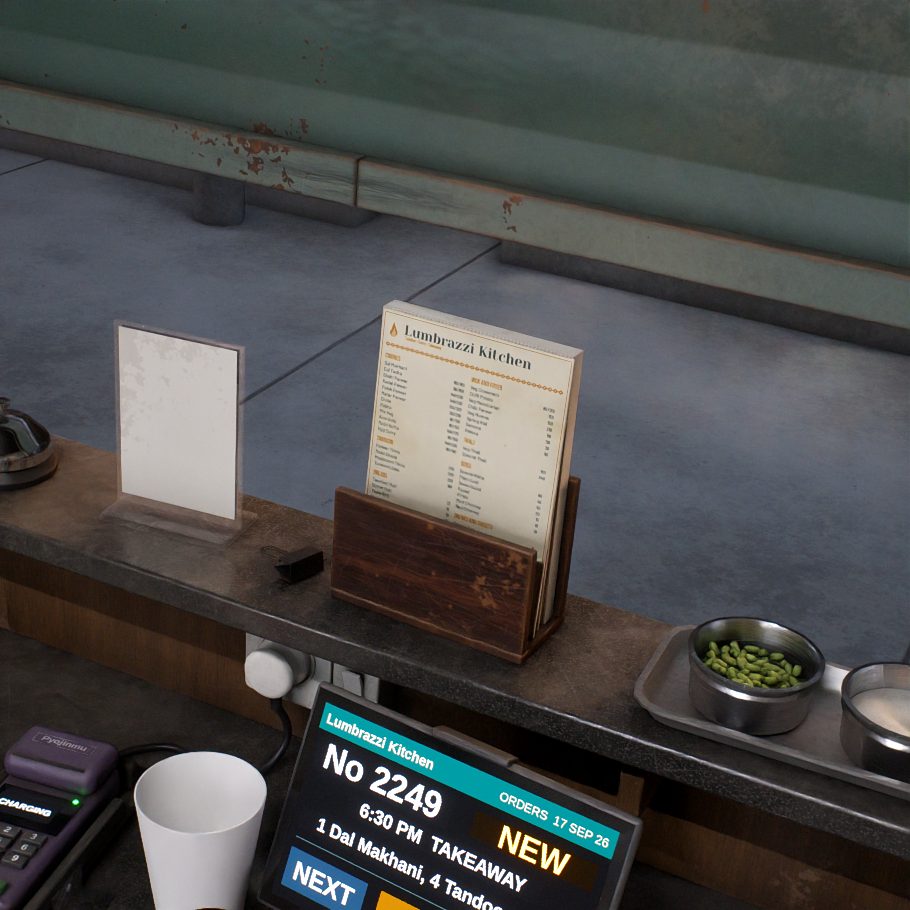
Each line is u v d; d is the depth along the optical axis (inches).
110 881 46.22
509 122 48.37
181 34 52.16
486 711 43.00
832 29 42.94
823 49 43.37
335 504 44.89
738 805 46.25
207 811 44.92
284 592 46.27
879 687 42.14
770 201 45.52
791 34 43.54
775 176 45.35
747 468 158.41
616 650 44.79
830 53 43.35
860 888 45.45
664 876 48.20
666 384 176.23
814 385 179.14
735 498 152.25
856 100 43.37
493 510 43.82
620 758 41.59
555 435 42.21
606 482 153.29
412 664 43.56
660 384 176.10
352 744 42.47
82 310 183.15
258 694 53.20
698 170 46.26
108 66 54.02
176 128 52.65
